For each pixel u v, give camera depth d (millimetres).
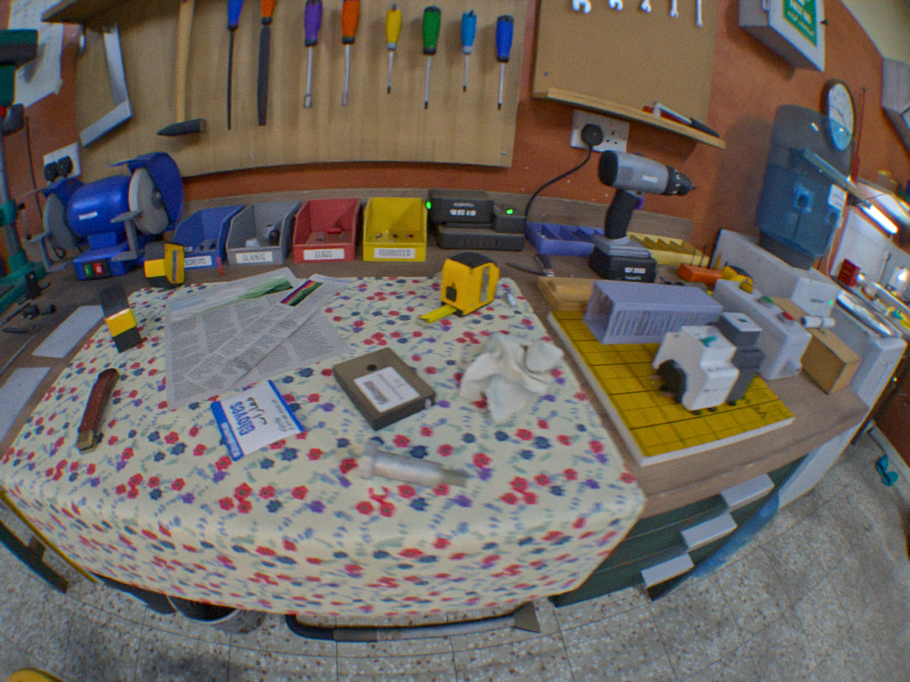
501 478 293
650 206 860
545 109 709
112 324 352
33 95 406
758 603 749
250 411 314
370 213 721
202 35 485
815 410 364
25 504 199
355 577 268
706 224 903
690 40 591
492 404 351
